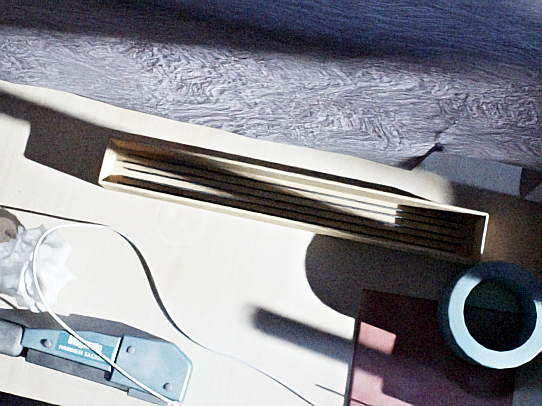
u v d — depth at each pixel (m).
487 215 0.928
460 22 0.606
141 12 0.637
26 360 0.919
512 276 0.894
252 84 0.756
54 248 0.922
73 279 0.942
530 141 0.727
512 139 0.734
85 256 0.962
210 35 0.650
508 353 0.881
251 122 0.886
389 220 0.964
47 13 0.693
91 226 0.962
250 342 0.945
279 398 0.934
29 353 0.920
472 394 0.932
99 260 0.961
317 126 0.839
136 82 0.829
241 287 0.955
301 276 0.957
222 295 0.954
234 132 0.949
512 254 0.960
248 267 0.959
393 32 0.608
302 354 0.942
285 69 0.691
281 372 0.939
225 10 0.619
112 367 0.917
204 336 0.946
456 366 0.937
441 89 0.659
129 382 0.910
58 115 0.991
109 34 0.714
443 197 0.972
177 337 0.946
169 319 0.949
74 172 0.979
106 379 0.915
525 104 0.653
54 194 0.974
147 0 0.623
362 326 0.945
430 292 0.953
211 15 0.623
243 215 0.947
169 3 0.623
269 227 0.967
